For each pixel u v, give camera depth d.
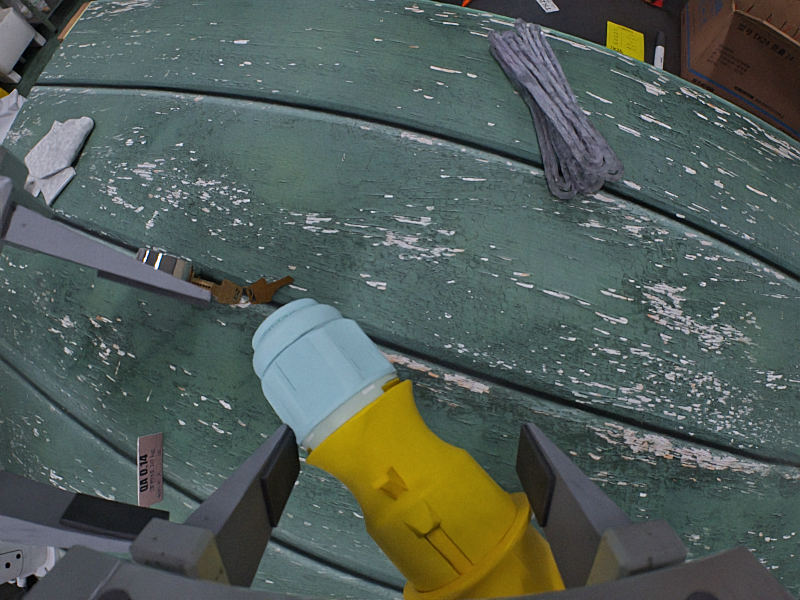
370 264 0.385
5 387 0.403
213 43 0.466
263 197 0.409
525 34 0.389
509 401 0.351
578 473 0.092
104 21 0.520
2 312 0.425
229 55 0.457
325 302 0.382
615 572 0.057
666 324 0.349
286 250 0.396
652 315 0.352
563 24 0.571
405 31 0.437
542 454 0.107
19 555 0.298
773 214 0.355
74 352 0.400
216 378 0.378
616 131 0.390
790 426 0.310
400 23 0.441
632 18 0.567
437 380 0.360
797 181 0.359
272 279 0.391
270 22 0.463
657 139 0.385
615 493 0.324
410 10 0.445
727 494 0.307
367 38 0.440
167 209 0.420
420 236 0.386
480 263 0.376
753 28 0.362
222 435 0.367
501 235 0.379
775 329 0.333
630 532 0.062
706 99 0.389
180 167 0.429
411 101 0.416
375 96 0.421
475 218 0.385
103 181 0.440
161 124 0.446
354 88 0.426
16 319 0.419
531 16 0.579
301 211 0.402
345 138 0.414
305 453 0.358
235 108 0.437
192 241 0.408
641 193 0.375
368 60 0.432
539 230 0.377
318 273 0.388
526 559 0.100
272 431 0.364
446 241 0.383
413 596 0.104
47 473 0.375
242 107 0.436
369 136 0.411
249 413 0.369
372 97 0.421
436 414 0.355
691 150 0.379
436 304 0.373
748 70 0.430
